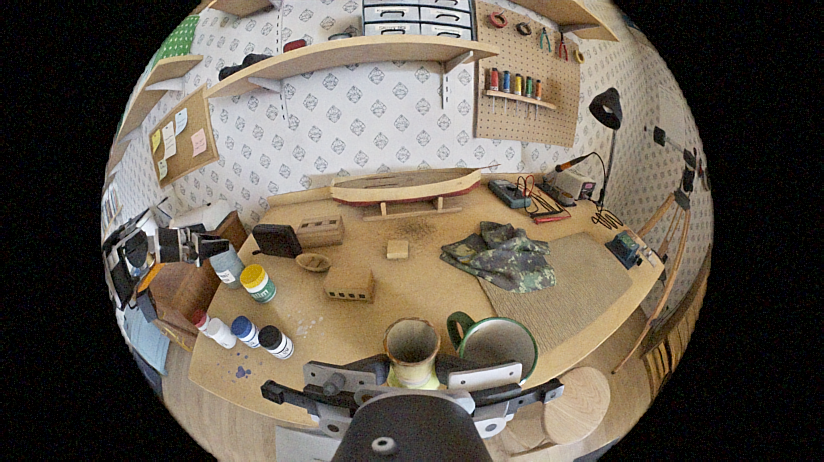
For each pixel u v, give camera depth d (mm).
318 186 614
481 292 312
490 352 216
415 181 497
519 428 446
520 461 271
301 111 469
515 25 342
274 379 179
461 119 555
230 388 139
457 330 224
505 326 177
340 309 293
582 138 621
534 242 398
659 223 604
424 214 518
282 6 230
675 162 340
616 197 888
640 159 716
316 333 254
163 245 134
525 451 276
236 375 163
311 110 474
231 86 253
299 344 235
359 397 66
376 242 434
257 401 141
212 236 257
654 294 587
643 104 456
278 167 549
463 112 542
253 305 282
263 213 629
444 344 242
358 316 284
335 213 544
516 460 286
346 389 82
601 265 311
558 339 210
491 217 500
